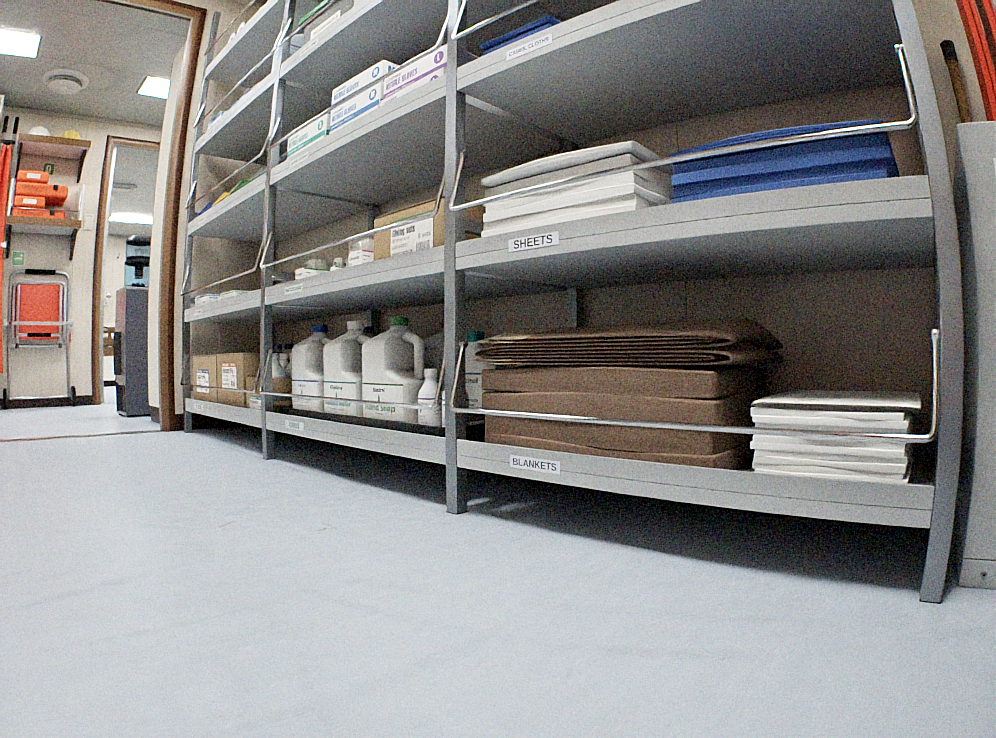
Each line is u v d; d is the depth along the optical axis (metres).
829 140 0.671
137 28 2.482
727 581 0.724
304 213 2.056
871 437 0.603
